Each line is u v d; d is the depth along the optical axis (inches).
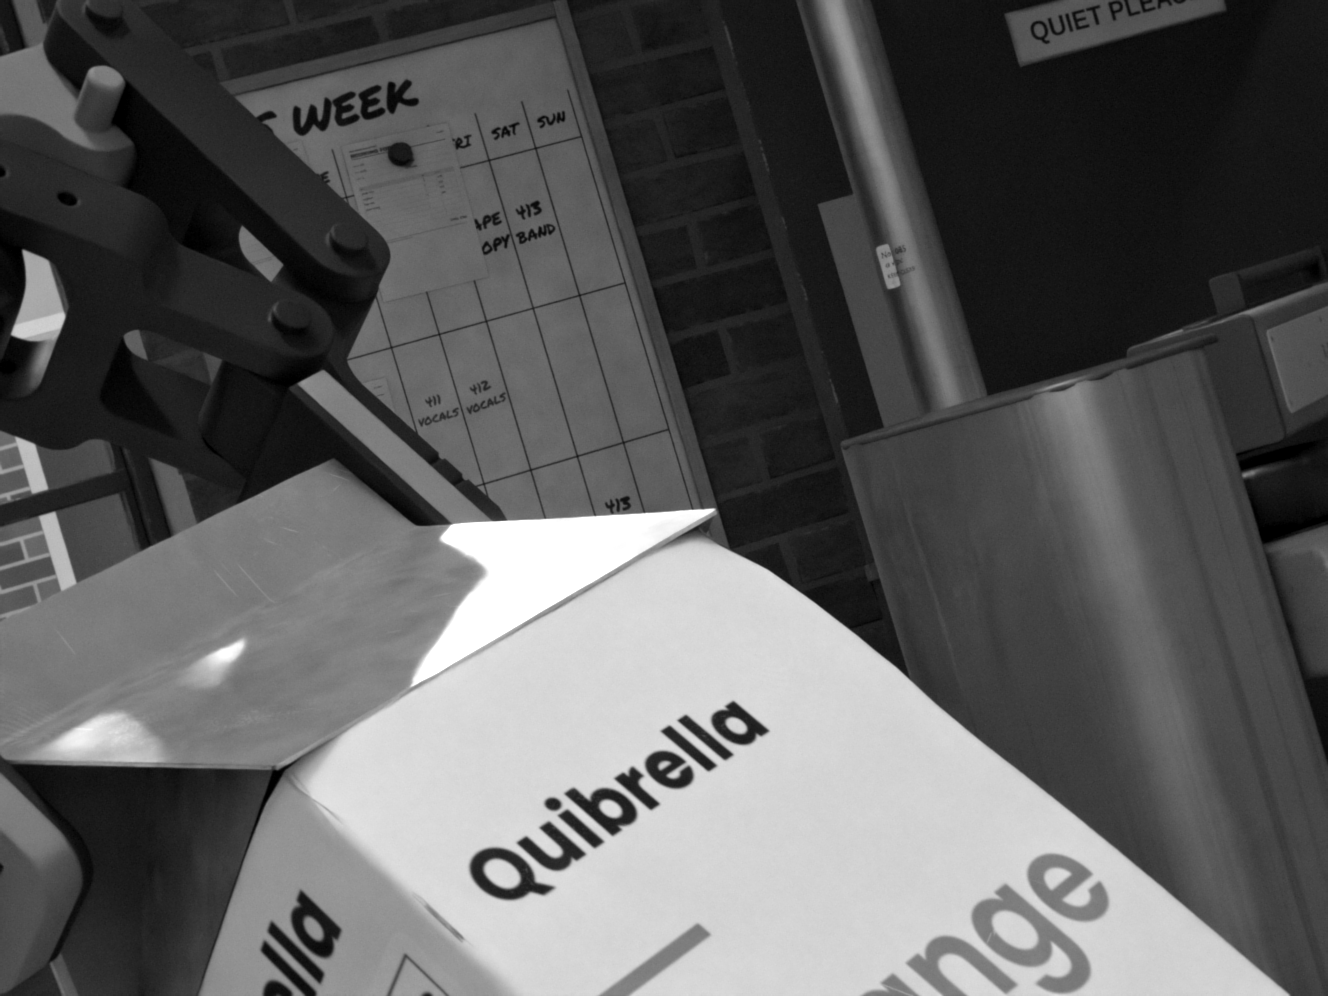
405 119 162.76
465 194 163.39
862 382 148.16
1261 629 79.93
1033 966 12.05
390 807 11.70
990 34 151.86
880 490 82.41
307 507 14.66
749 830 12.13
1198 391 80.08
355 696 12.23
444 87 163.58
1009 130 151.75
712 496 166.14
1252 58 156.38
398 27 163.88
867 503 82.99
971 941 12.05
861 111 90.12
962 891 12.24
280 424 15.11
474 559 13.74
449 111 163.55
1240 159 155.68
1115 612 78.15
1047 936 12.20
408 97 162.91
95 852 13.31
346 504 14.76
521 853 11.71
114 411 15.48
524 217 164.37
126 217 15.02
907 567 82.33
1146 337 153.16
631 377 165.50
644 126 167.82
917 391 90.75
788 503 168.59
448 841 11.65
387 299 161.57
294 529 14.53
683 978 11.49
